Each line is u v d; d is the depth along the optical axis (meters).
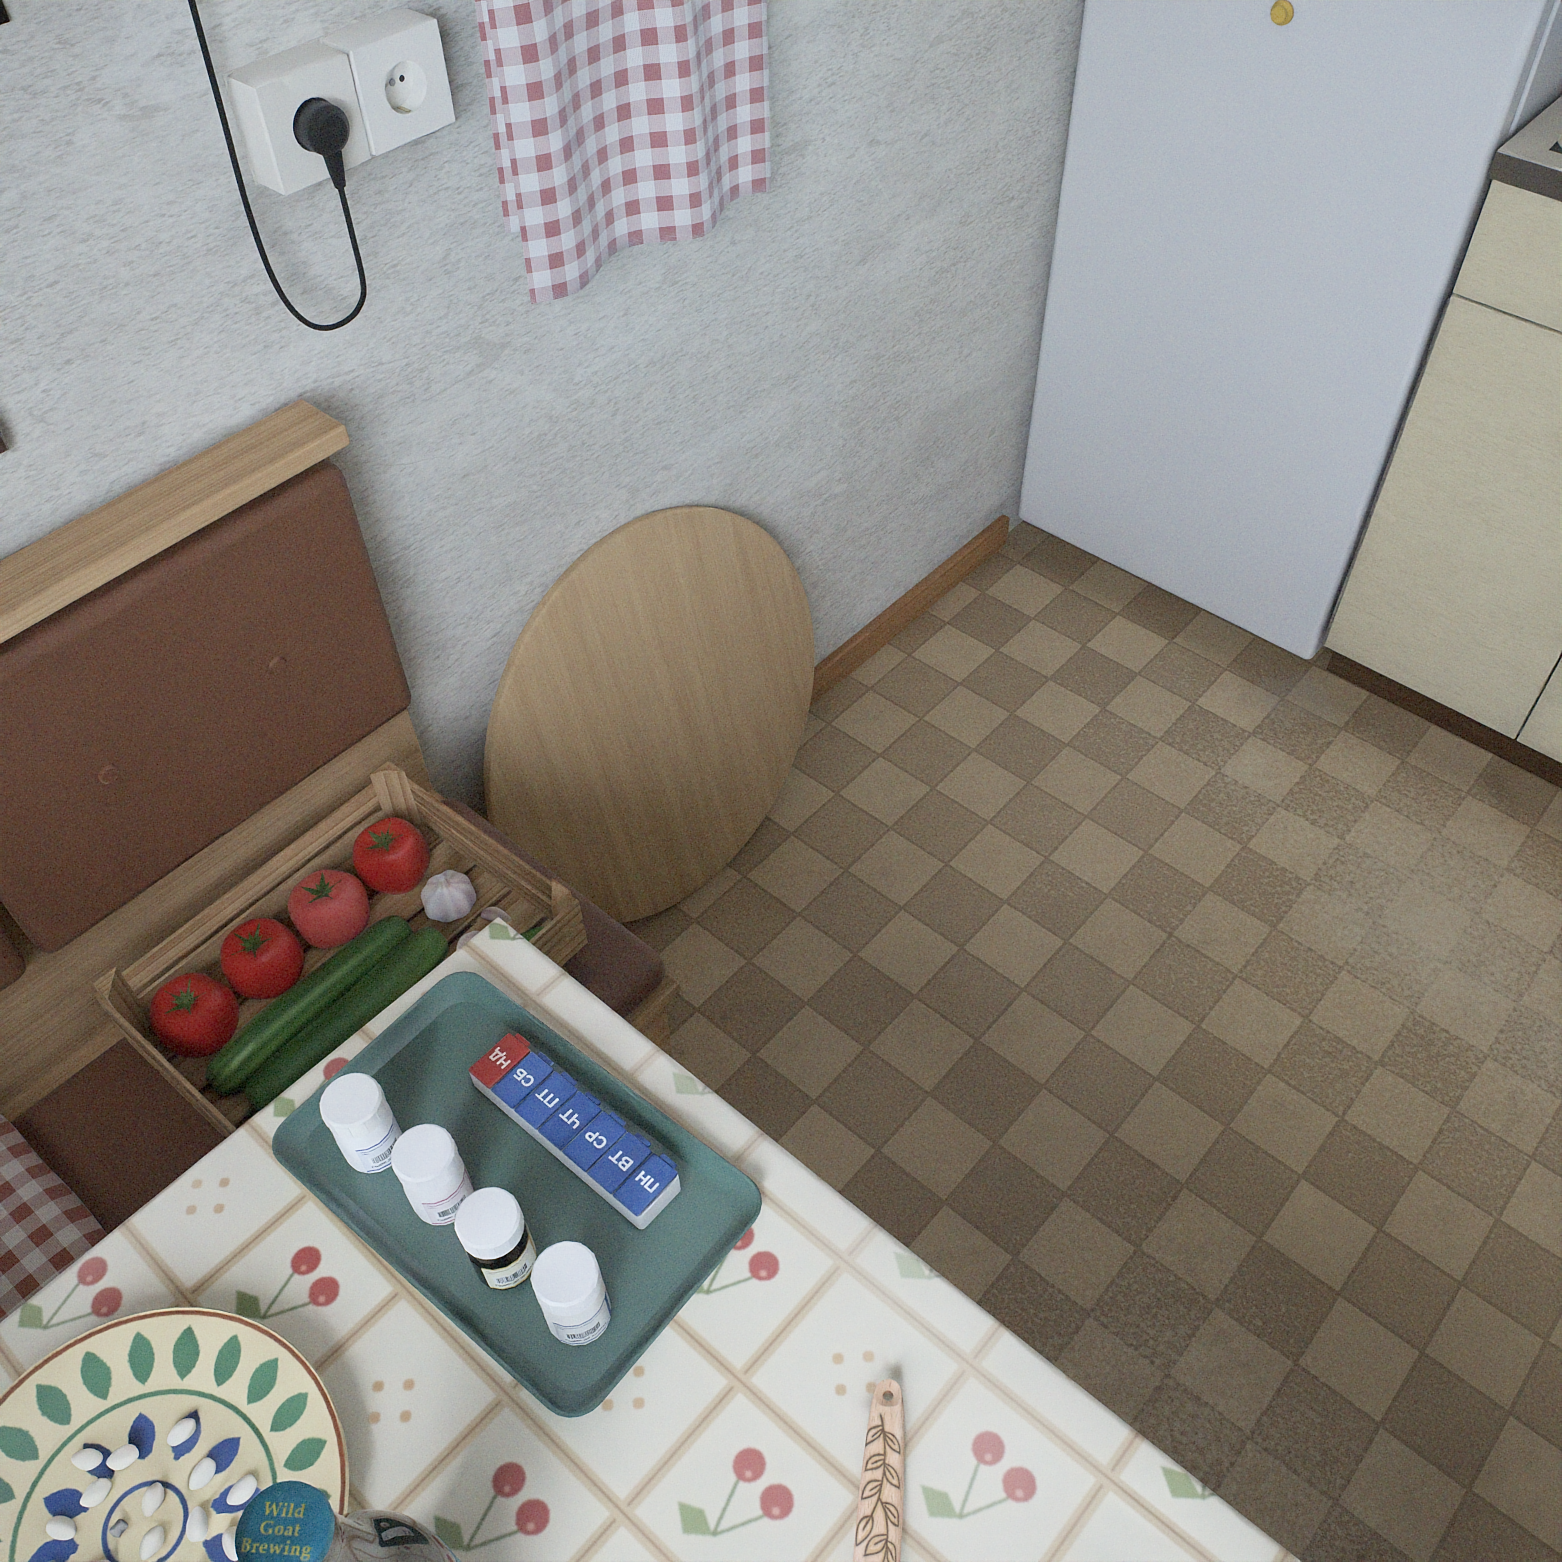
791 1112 1.682
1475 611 1.847
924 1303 0.777
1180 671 2.172
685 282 1.469
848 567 2.043
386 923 1.267
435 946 1.254
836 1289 0.783
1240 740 2.072
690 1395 0.746
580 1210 0.815
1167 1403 1.445
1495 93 1.470
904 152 1.644
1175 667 2.179
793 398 1.724
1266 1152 1.631
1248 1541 0.690
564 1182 0.827
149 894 1.269
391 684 1.322
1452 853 1.921
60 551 1.020
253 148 1.014
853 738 2.092
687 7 1.185
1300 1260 1.543
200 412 1.108
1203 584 2.156
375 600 1.253
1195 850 1.935
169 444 1.101
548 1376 0.751
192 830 1.220
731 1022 1.768
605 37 1.168
